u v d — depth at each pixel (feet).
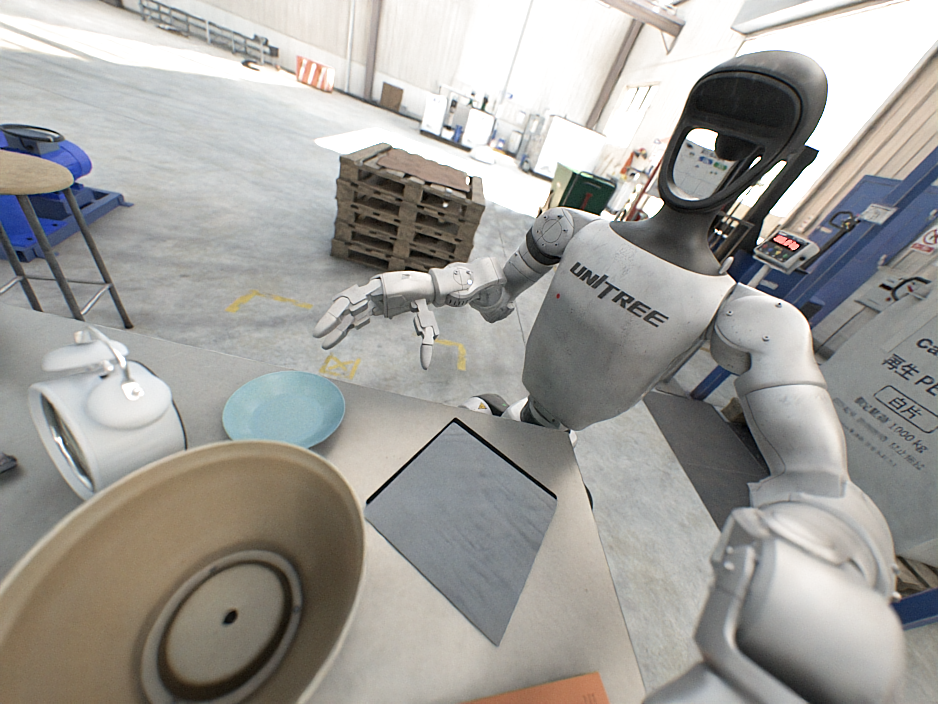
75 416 0.724
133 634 0.680
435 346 6.540
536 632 0.948
